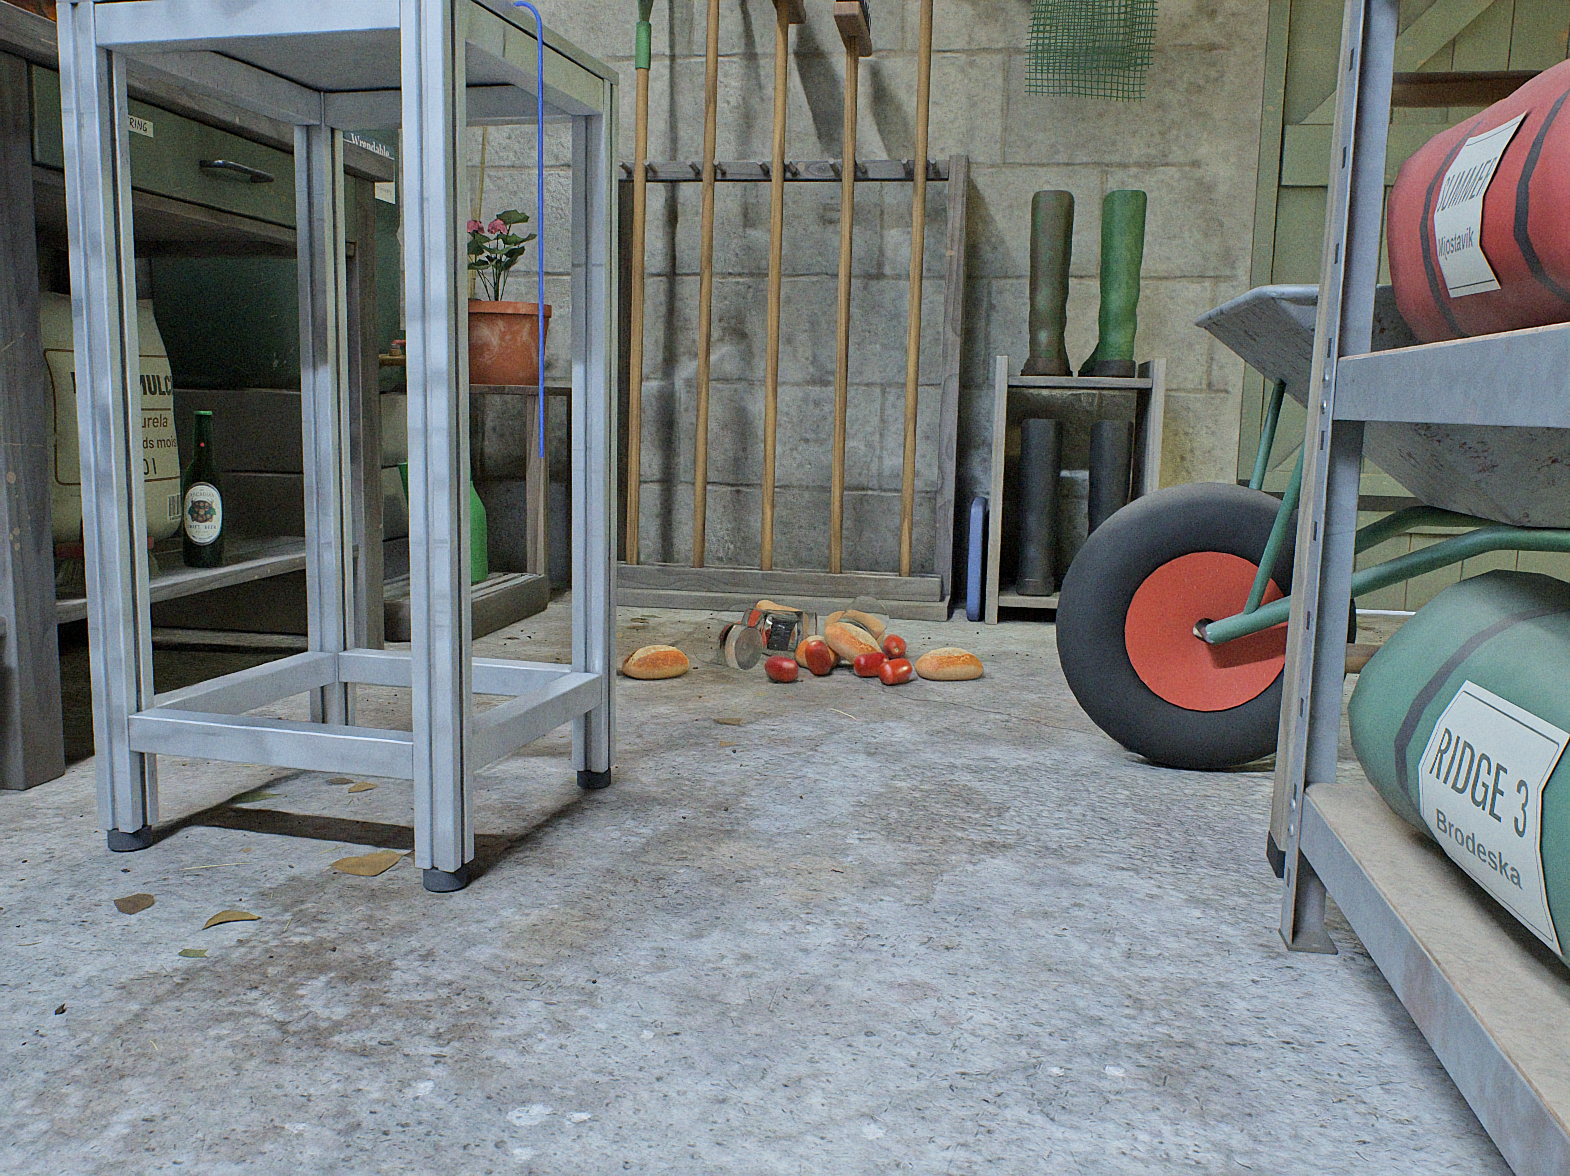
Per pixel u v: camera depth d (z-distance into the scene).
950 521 2.963
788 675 2.168
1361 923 0.932
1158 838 1.429
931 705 2.041
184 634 2.493
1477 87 1.157
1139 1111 0.871
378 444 2.312
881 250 3.108
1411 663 0.936
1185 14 2.934
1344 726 1.964
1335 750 1.144
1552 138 0.721
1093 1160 0.813
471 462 3.341
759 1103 0.870
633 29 3.133
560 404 3.283
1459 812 0.786
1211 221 2.982
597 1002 1.011
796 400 3.187
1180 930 1.177
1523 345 0.683
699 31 3.109
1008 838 1.418
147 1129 0.824
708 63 2.902
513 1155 0.804
